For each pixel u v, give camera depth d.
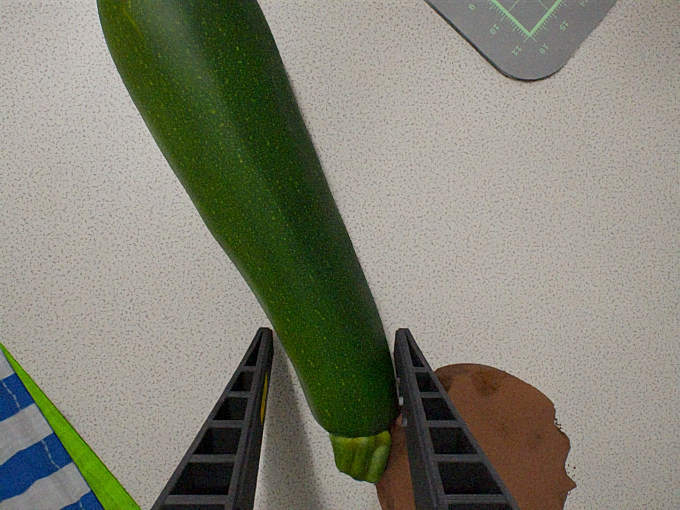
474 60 0.202
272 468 0.201
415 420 0.145
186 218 0.194
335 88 0.197
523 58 0.202
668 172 0.212
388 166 0.201
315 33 0.196
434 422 0.143
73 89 0.188
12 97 0.186
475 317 0.207
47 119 0.188
